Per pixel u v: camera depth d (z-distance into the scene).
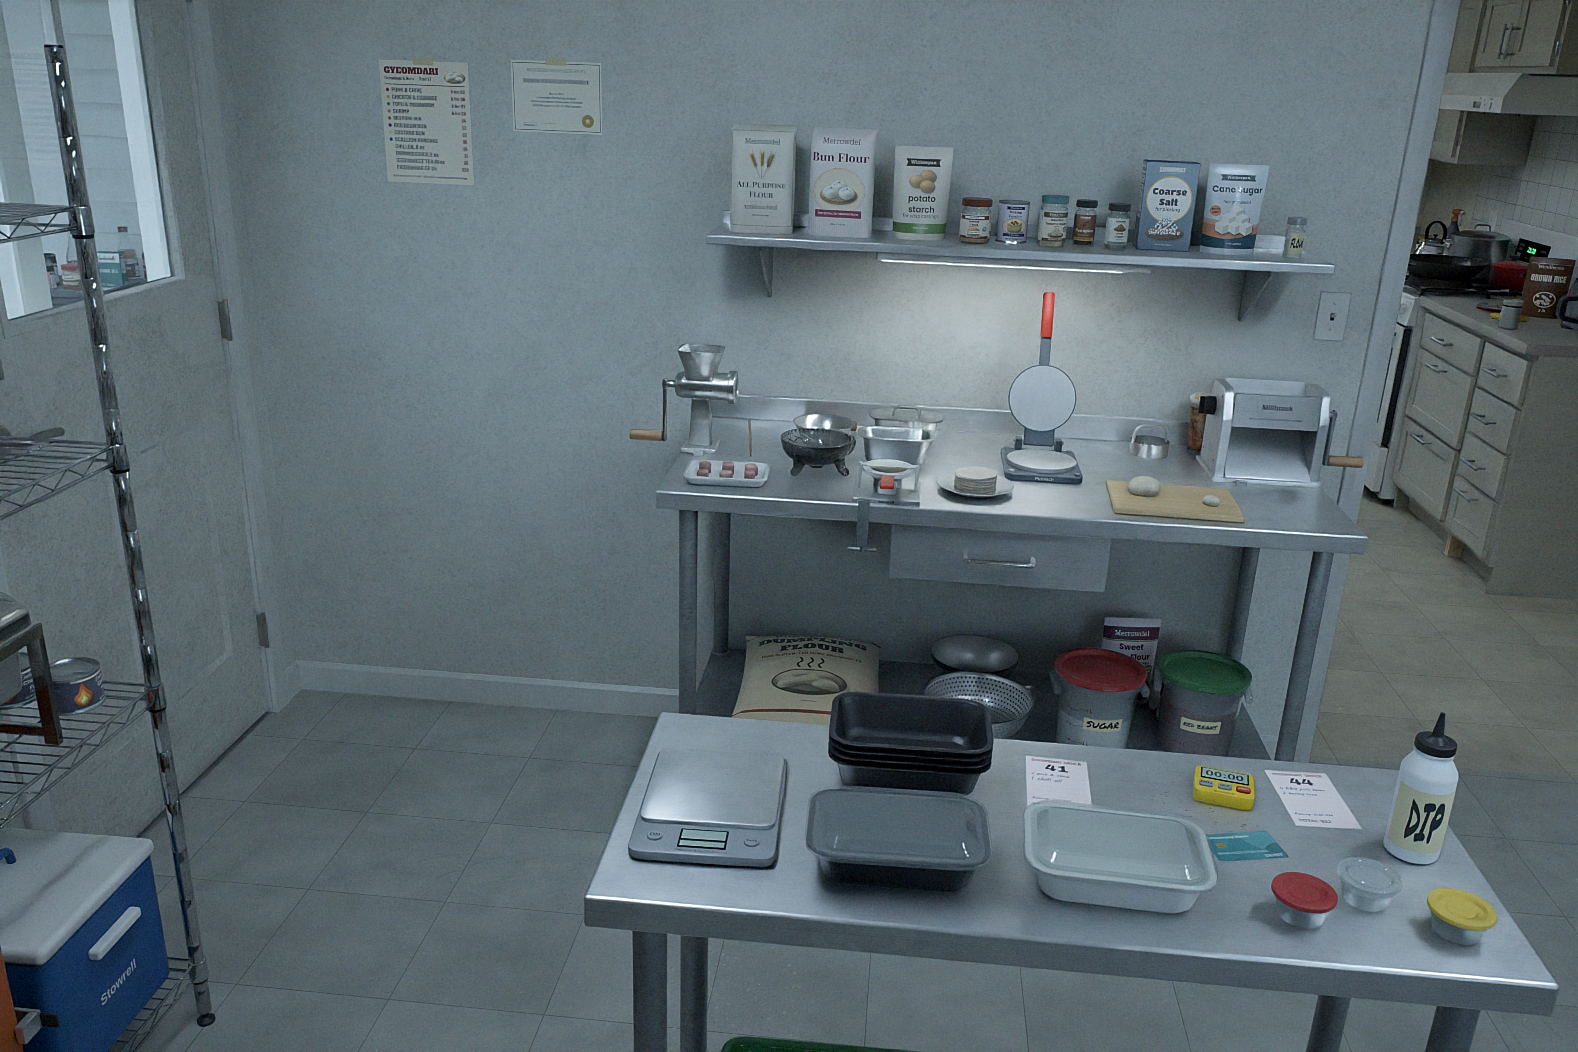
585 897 1.349
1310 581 2.612
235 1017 2.371
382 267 3.166
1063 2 2.807
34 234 1.758
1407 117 2.818
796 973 2.540
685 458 2.854
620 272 3.111
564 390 3.229
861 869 1.361
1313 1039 1.737
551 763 3.264
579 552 3.379
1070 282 3.012
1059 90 2.870
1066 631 3.318
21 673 2.020
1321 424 2.773
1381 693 3.807
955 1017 2.437
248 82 3.043
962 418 3.134
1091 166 2.919
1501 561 4.544
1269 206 2.910
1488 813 3.194
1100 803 1.556
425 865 2.835
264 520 3.314
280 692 3.464
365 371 3.265
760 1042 1.822
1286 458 2.850
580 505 3.333
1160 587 3.251
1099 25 2.816
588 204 3.062
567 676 3.511
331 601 3.504
